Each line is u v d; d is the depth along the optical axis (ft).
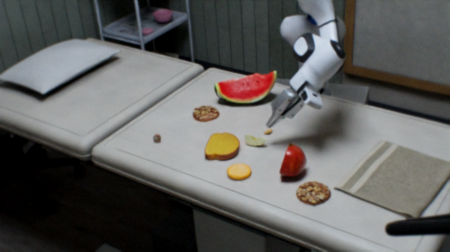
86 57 8.031
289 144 5.804
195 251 8.047
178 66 8.193
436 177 5.675
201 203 5.884
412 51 9.977
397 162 5.910
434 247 5.008
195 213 7.301
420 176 5.705
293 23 7.676
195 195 5.892
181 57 13.268
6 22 10.176
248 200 5.620
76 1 11.353
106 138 6.752
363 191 5.552
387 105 10.870
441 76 9.894
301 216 5.375
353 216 5.322
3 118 7.361
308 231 5.262
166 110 7.174
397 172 5.774
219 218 7.054
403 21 9.818
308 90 5.866
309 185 5.662
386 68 10.399
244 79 7.076
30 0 10.473
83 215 9.282
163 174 6.097
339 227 5.220
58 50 8.066
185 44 13.000
